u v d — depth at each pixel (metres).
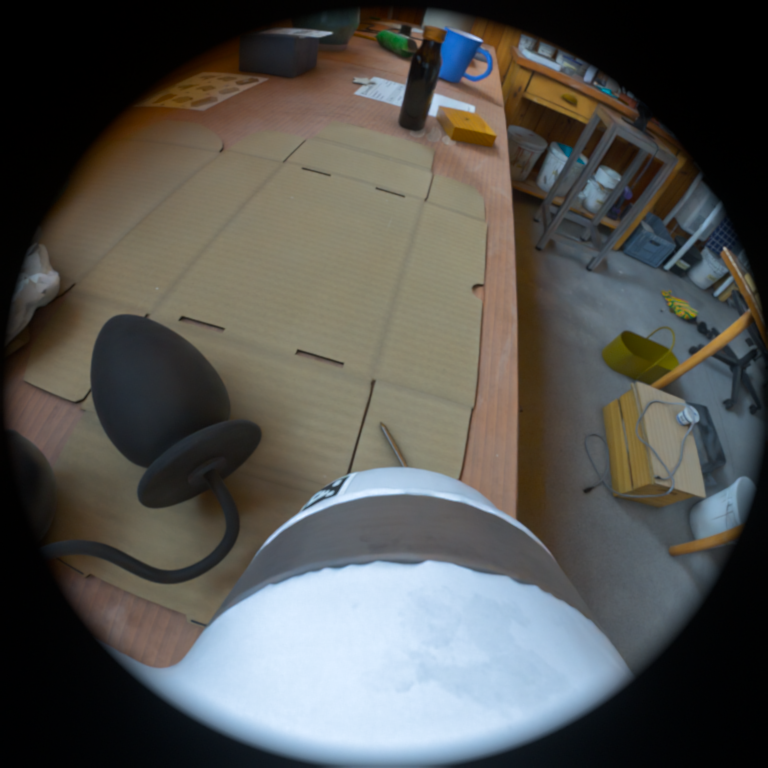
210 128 0.366
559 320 1.646
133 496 0.157
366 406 0.213
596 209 2.116
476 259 0.312
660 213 2.352
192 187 0.292
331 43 0.641
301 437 0.192
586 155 2.185
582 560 1.046
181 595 0.141
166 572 0.128
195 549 0.152
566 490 1.169
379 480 0.101
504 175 0.437
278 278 0.251
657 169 2.089
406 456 0.198
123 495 0.156
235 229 0.271
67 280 0.214
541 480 1.171
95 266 0.225
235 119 0.388
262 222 0.282
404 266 0.287
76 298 0.208
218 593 0.145
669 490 1.008
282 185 0.317
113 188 0.275
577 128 2.053
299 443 0.190
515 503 0.200
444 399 0.225
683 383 1.622
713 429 1.327
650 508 1.196
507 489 0.203
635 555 1.086
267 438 0.187
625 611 0.977
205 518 0.160
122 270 0.227
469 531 0.051
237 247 0.260
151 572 0.124
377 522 0.052
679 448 1.101
